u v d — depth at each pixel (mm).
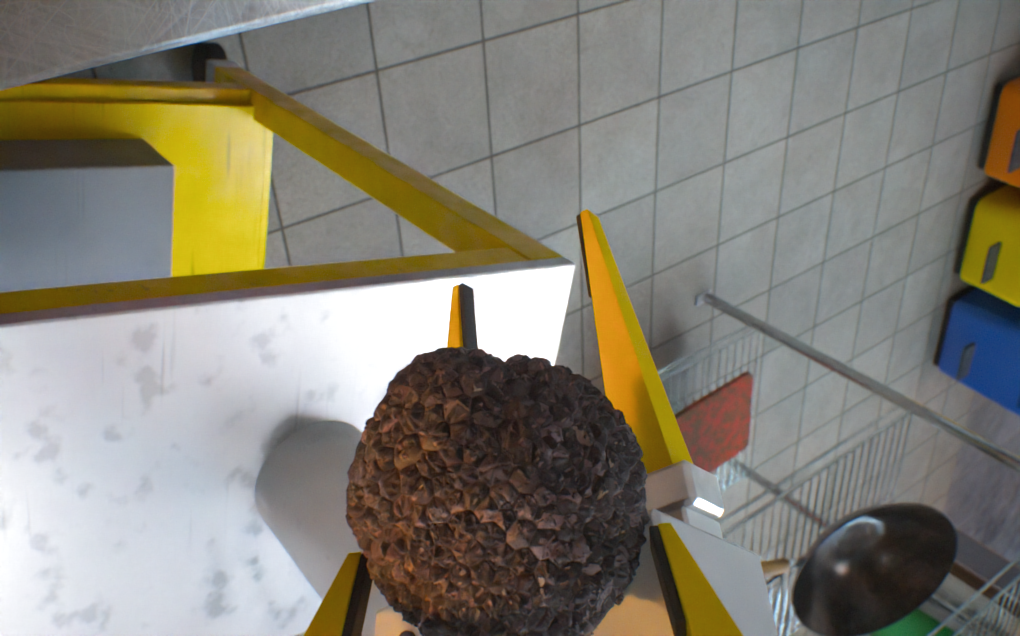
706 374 2360
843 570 1879
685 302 2184
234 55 1324
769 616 243
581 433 183
